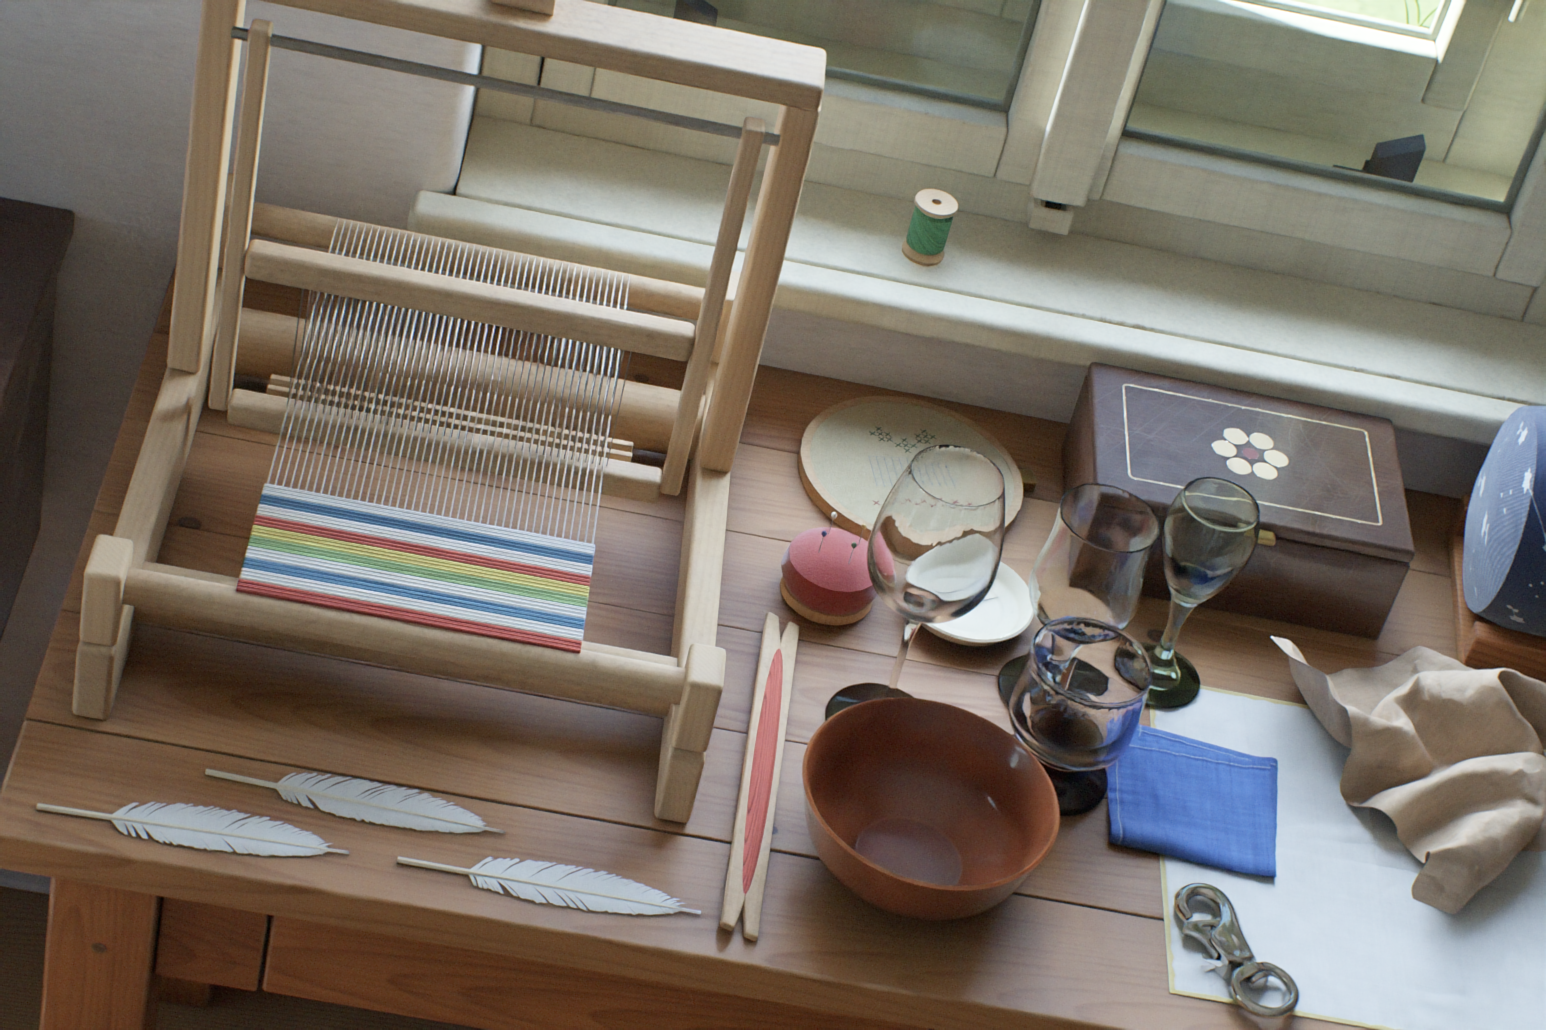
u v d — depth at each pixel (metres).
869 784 2.075
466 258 2.280
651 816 2.039
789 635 2.189
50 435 2.512
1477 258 2.455
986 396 2.444
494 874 1.969
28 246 2.324
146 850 1.930
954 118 2.398
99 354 2.457
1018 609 2.255
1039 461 2.409
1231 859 2.108
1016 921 2.035
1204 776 2.168
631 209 2.373
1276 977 2.033
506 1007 2.063
